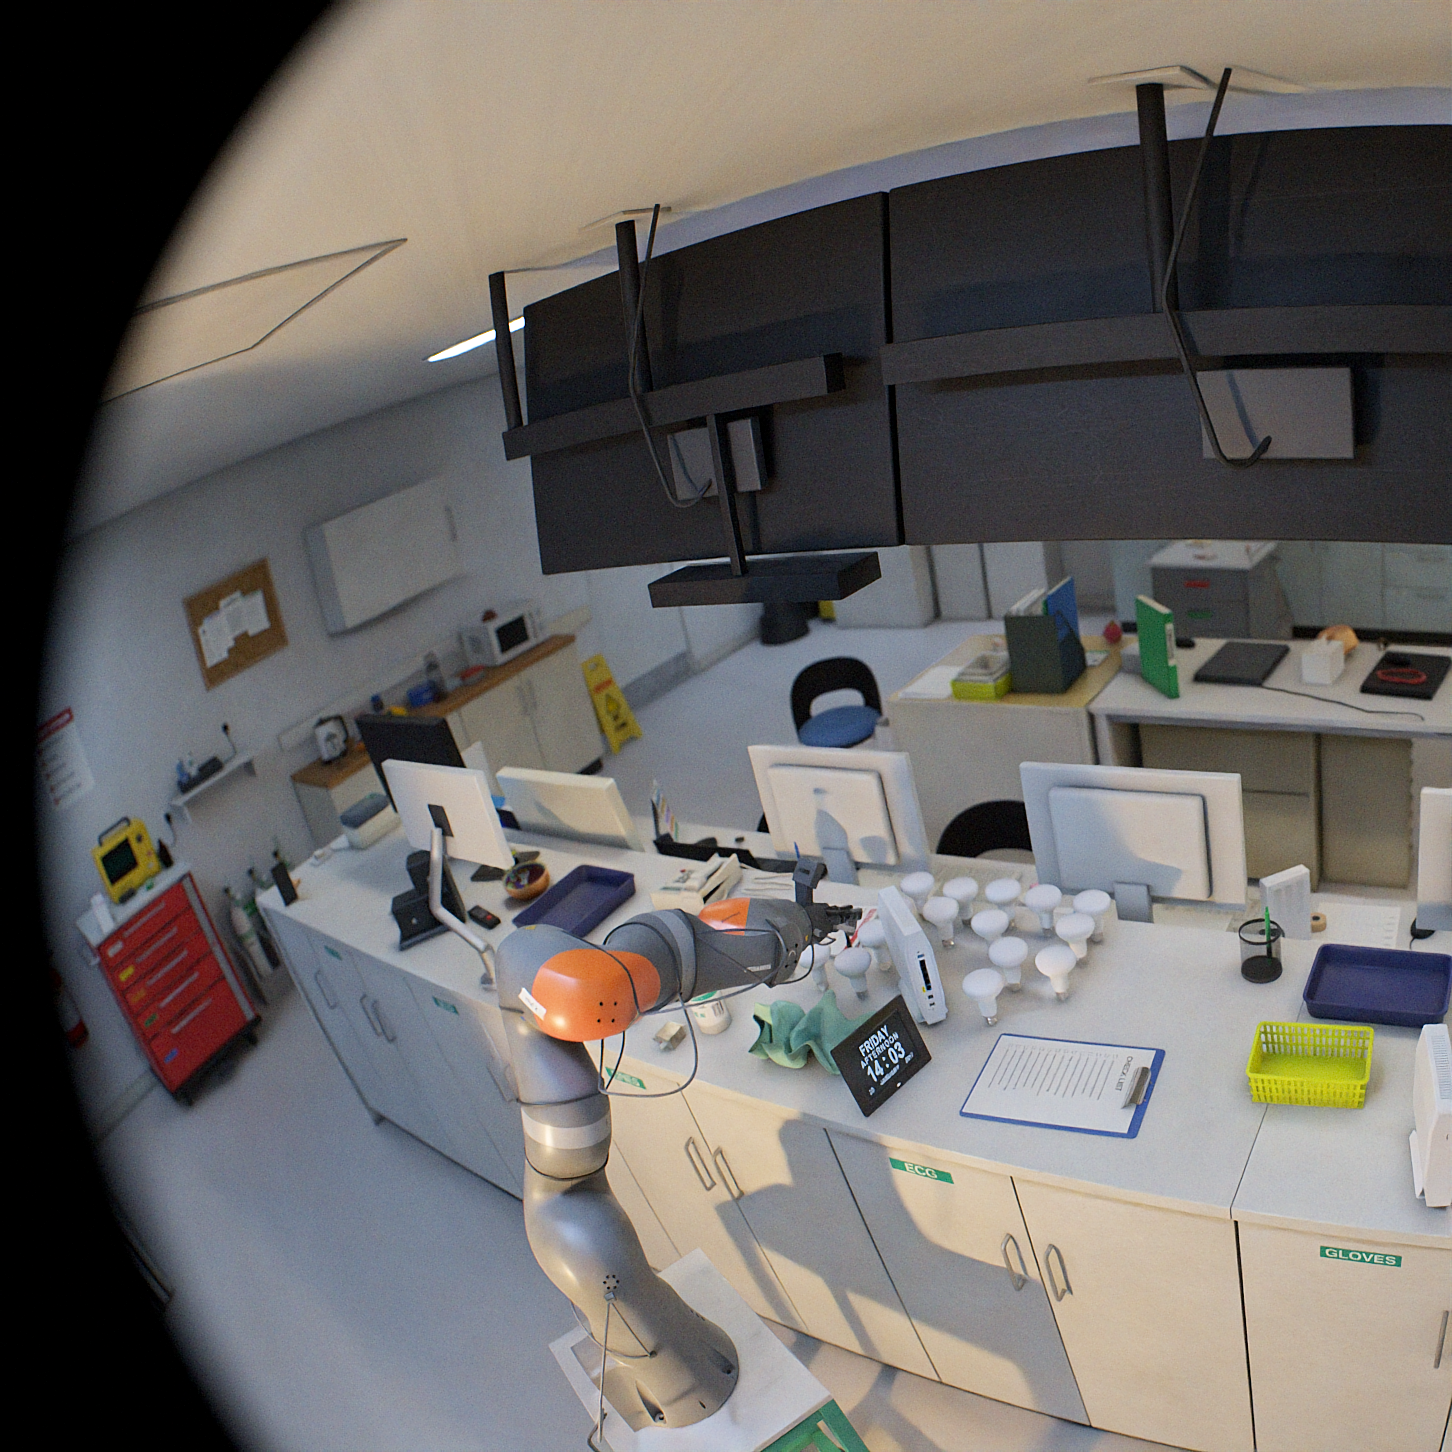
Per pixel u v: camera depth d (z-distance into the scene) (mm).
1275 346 1211
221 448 2345
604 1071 1985
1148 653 3806
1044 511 1472
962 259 1369
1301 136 1188
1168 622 3600
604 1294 1167
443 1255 2475
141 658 2909
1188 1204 1551
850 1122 1724
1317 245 1239
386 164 597
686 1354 1324
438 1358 2111
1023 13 750
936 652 7191
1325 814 4134
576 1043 1209
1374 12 815
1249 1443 1940
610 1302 1164
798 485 1569
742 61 714
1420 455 1302
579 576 6036
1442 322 1143
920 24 731
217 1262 2168
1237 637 5396
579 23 485
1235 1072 1808
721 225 1795
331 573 3893
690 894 2320
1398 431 1299
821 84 874
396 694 4660
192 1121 2786
